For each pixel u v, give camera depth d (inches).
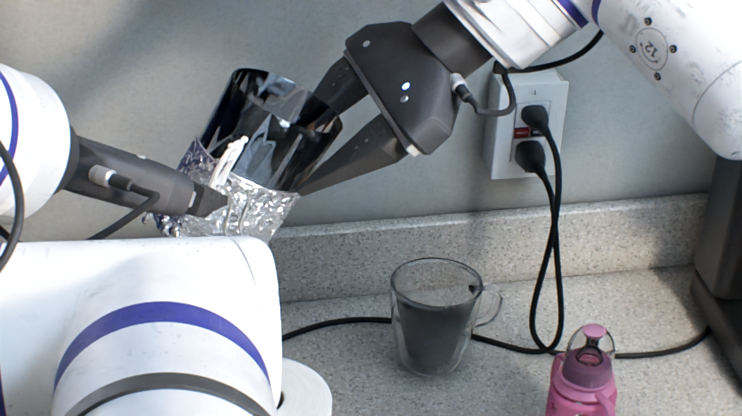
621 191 66.16
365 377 60.56
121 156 35.54
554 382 55.32
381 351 62.04
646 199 66.28
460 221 64.17
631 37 39.28
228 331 27.00
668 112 64.31
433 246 64.54
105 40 56.83
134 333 25.92
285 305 64.44
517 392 60.13
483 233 64.72
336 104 44.22
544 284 66.56
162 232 42.85
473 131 62.74
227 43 58.04
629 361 62.09
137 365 24.56
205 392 23.68
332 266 64.00
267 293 29.56
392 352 62.01
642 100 63.67
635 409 59.46
